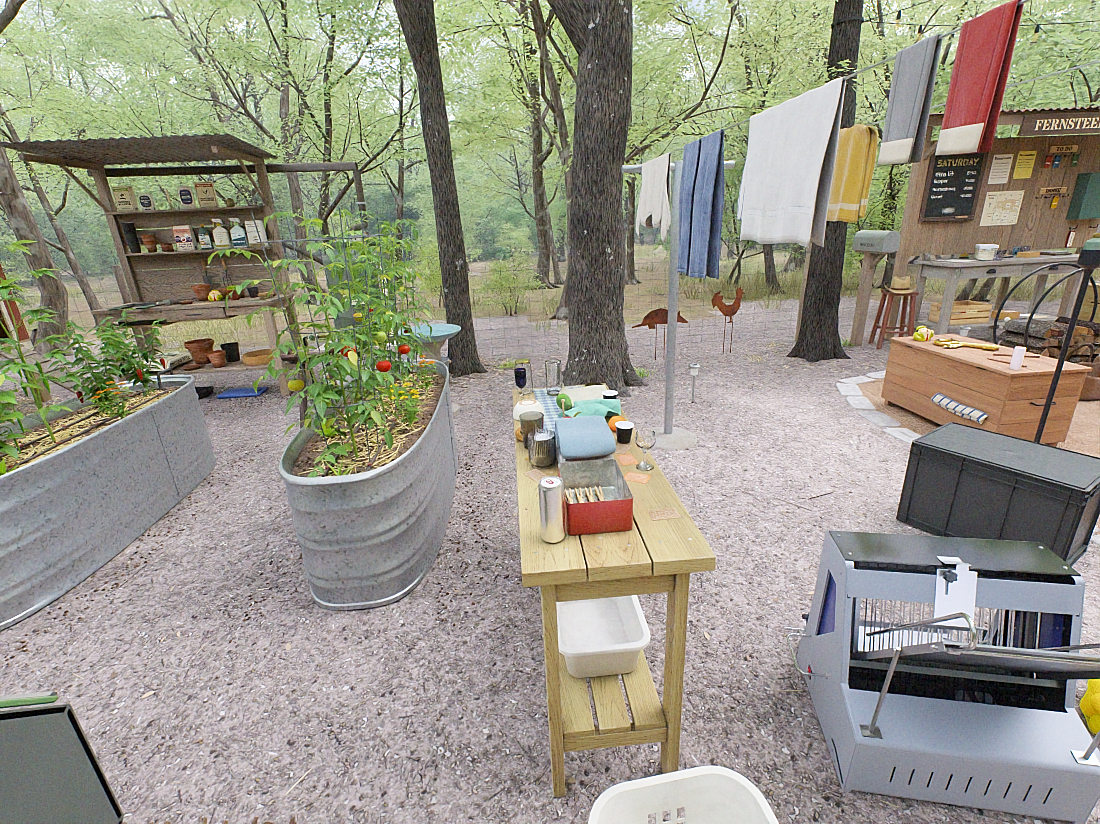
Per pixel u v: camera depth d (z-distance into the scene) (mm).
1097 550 2257
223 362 4963
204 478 3328
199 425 3356
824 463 3146
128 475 2670
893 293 5404
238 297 4847
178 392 3122
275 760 1526
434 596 2170
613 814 1134
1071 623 1310
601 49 3872
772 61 7768
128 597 2258
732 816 1162
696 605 2052
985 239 5680
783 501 2756
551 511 1150
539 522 1271
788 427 3695
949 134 878
